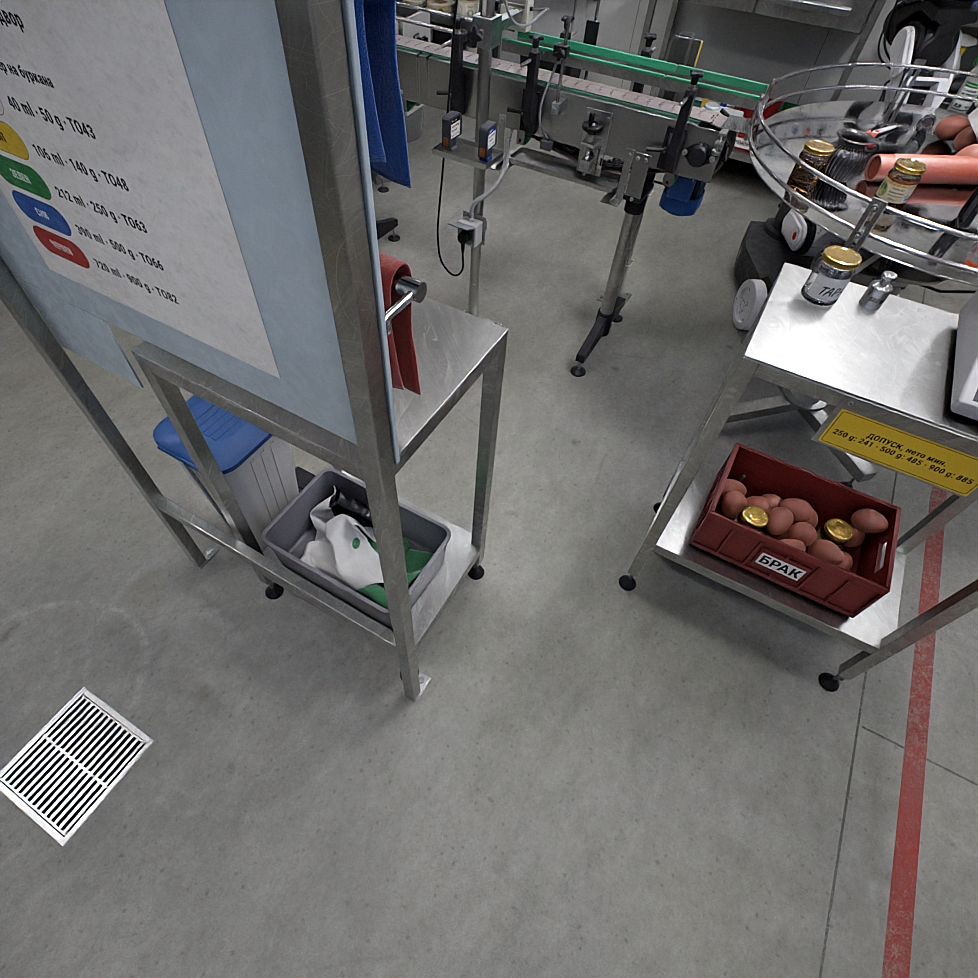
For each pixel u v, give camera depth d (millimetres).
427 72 1834
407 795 1308
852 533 1374
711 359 2278
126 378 969
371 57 464
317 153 400
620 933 1173
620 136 1680
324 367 638
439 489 1837
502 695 1453
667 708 1450
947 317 1060
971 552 1773
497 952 1147
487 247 2705
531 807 1304
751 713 1451
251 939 1143
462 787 1323
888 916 1209
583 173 1764
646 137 1648
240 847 1235
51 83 537
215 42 414
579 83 1697
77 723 1378
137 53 458
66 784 1294
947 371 967
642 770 1360
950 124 1505
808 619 1354
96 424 1149
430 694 1447
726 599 1642
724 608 1624
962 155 1394
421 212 2875
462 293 2477
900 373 959
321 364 637
